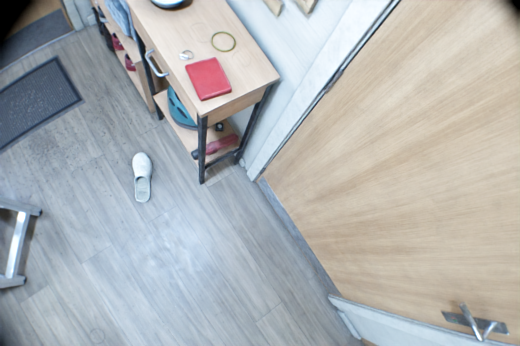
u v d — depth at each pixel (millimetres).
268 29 730
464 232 555
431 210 606
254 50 778
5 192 1236
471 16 335
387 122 580
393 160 625
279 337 1459
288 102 850
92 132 1412
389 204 720
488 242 513
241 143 1289
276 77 778
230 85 717
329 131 766
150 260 1370
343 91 638
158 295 1348
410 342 1023
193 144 1273
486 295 582
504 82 348
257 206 1568
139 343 1280
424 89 467
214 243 1468
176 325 1341
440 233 617
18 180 1265
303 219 1282
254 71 764
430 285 747
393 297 963
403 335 1044
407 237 728
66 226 1294
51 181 1312
